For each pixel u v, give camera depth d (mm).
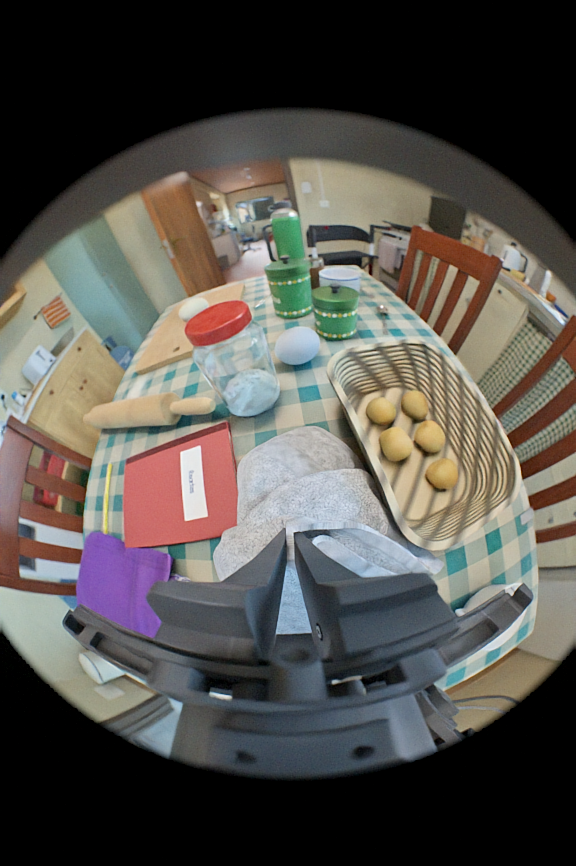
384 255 1205
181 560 215
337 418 277
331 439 239
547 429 485
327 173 552
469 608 118
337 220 1049
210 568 208
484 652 85
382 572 112
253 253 3770
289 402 299
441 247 292
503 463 151
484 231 406
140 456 282
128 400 292
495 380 790
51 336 667
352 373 248
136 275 1173
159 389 367
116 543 224
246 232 4936
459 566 166
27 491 514
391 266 1214
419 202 670
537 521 509
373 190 674
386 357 238
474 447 191
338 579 59
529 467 264
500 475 153
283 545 91
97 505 266
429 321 1208
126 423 296
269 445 216
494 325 634
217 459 260
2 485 105
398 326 359
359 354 229
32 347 507
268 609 57
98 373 990
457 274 306
